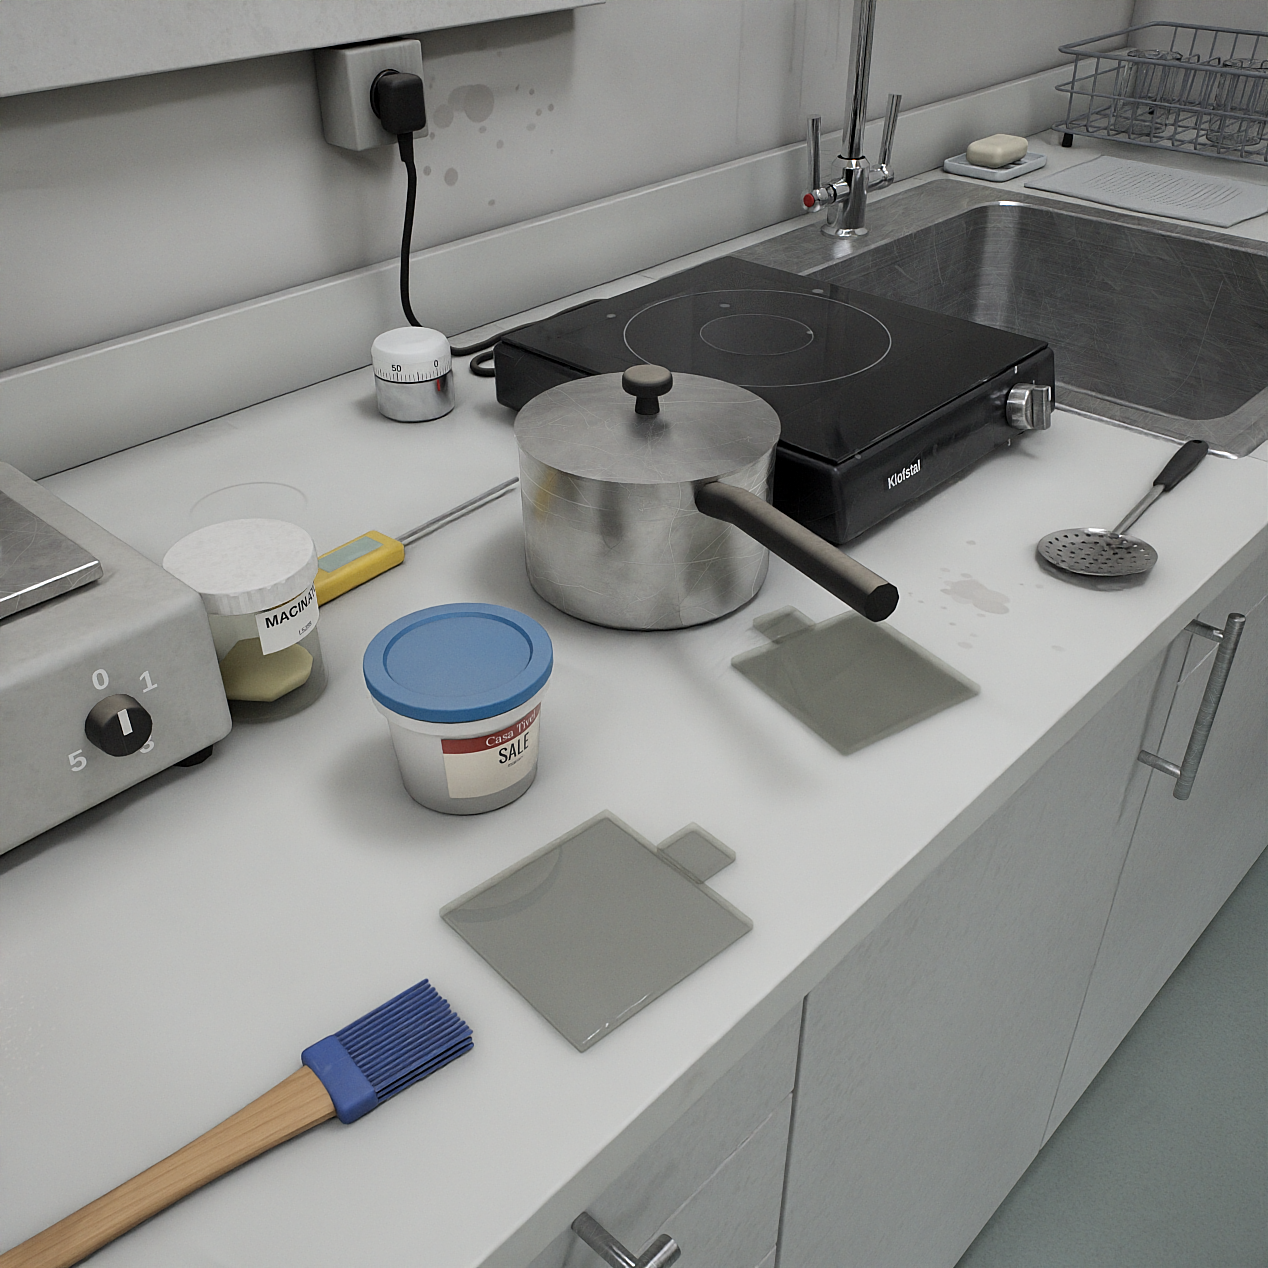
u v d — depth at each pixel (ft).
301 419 3.303
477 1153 1.529
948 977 2.760
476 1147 1.535
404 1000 1.679
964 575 2.640
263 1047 1.658
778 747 2.171
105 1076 1.622
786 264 4.329
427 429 3.249
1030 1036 3.600
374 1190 1.489
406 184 3.532
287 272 3.362
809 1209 2.663
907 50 5.039
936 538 2.769
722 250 4.487
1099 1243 4.500
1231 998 5.404
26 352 2.937
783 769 2.122
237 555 2.153
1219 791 4.306
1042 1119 4.233
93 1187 1.494
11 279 2.849
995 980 3.068
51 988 1.741
